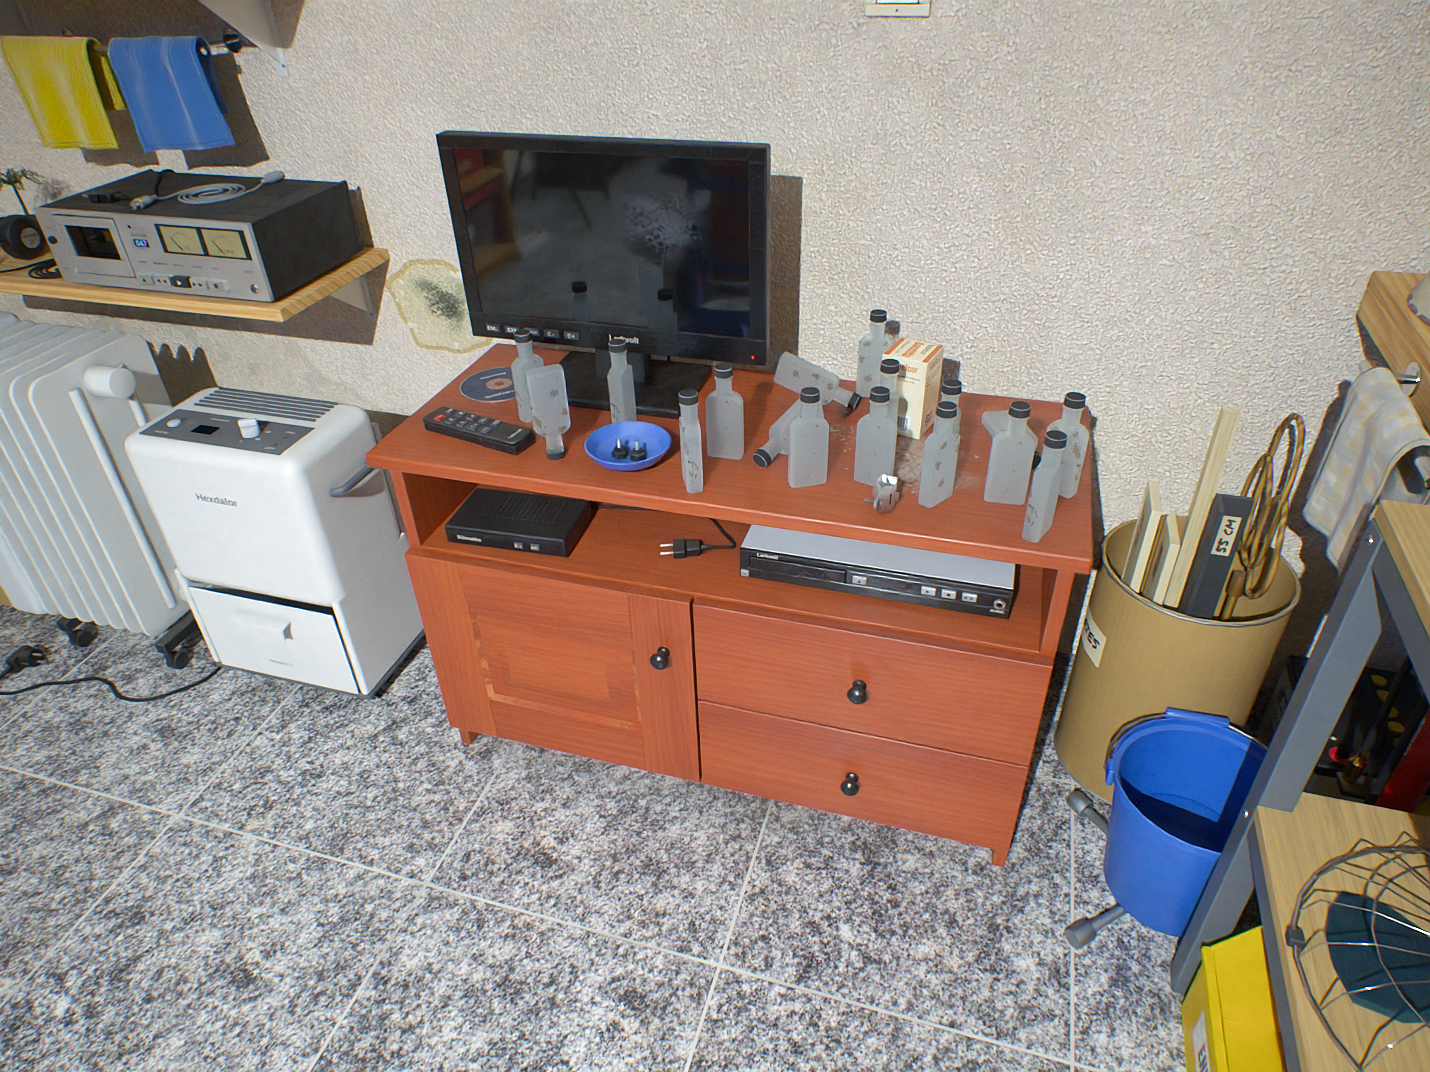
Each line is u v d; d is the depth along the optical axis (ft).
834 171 4.413
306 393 6.202
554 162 4.089
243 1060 4.006
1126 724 4.629
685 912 4.512
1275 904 3.096
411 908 4.574
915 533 3.614
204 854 4.867
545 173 4.130
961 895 4.541
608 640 4.526
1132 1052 3.922
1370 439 3.173
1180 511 4.845
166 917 4.575
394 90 4.839
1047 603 3.838
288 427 4.957
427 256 5.337
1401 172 3.764
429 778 5.233
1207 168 3.956
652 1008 4.135
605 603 4.359
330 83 4.923
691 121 4.481
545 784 5.174
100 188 5.057
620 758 4.972
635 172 4.006
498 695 5.013
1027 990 4.150
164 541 5.850
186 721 5.649
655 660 4.334
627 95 4.502
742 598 4.206
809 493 3.865
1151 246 4.188
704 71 4.337
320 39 4.804
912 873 4.648
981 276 4.482
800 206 4.552
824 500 3.819
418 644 6.154
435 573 4.591
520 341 4.239
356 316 5.725
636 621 4.363
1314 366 4.264
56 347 5.273
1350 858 3.205
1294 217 3.961
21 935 4.519
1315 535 4.703
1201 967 3.868
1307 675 3.124
